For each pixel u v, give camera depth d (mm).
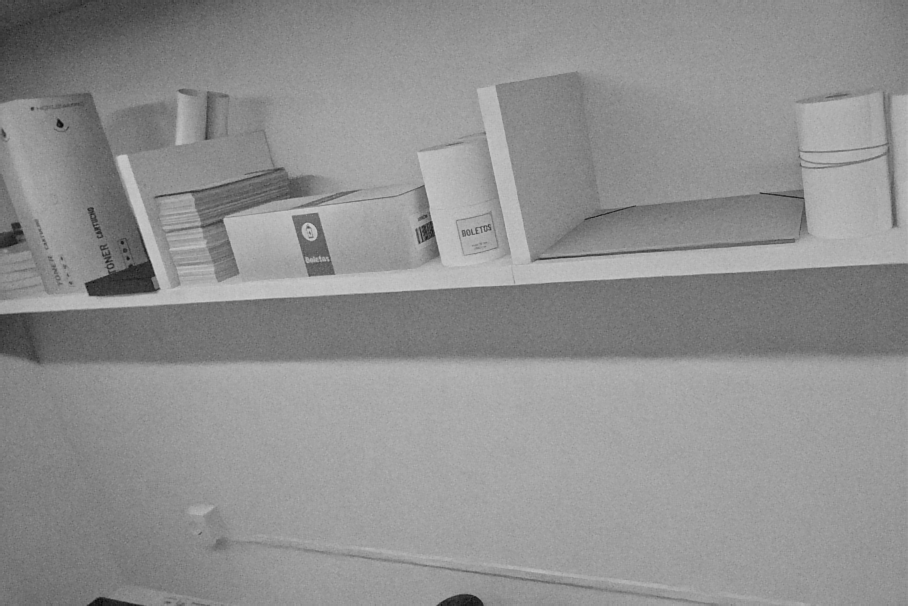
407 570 1435
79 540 1767
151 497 1698
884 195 674
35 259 1179
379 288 898
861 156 658
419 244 902
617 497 1187
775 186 941
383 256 901
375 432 1353
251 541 1583
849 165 661
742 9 893
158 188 1041
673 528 1163
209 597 1731
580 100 996
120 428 1662
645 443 1135
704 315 1033
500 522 1302
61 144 1133
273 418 1451
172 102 1298
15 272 1210
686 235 773
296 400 1409
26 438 1675
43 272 1181
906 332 934
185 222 1012
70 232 1136
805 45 878
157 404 1582
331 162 1203
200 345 1468
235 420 1497
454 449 1291
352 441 1384
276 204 1021
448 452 1299
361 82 1134
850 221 675
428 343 1241
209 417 1527
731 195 967
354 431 1374
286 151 1233
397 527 1408
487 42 1034
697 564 1166
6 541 1620
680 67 942
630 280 1060
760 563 1121
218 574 1688
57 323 1633
